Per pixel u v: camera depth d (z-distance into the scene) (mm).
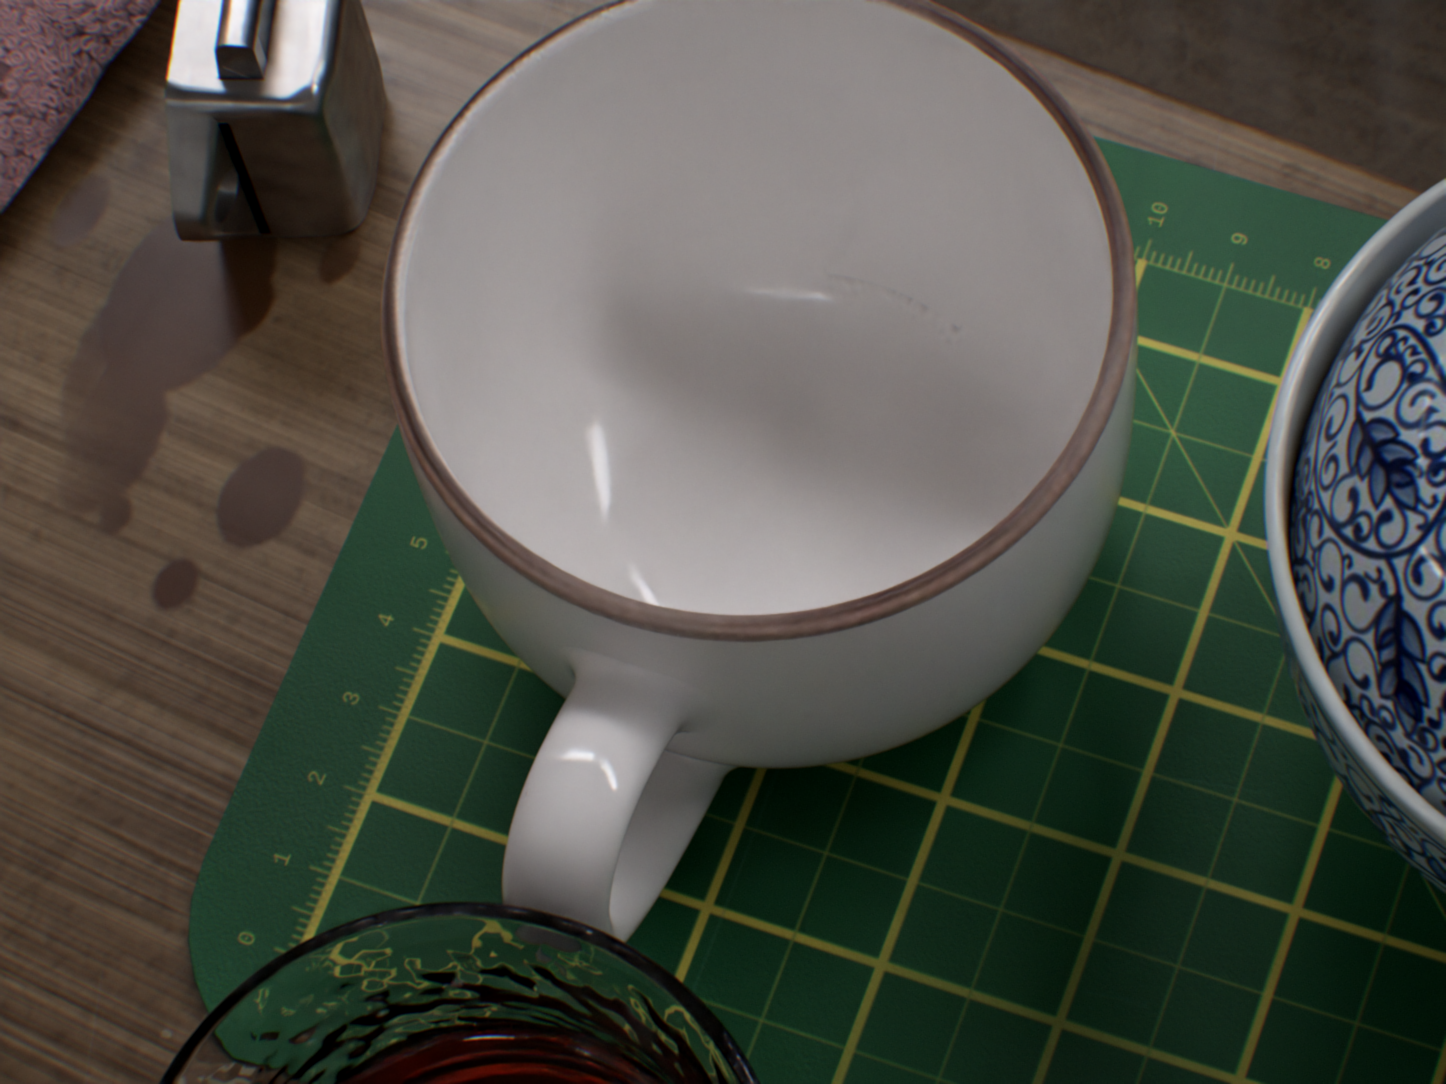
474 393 509
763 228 529
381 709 524
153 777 526
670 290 531
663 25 488
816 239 529
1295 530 457
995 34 567
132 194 567
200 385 552
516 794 517
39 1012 513
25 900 520
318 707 525
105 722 531
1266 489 451
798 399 530
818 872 509
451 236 488
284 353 553
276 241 561
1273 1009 495
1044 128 477
